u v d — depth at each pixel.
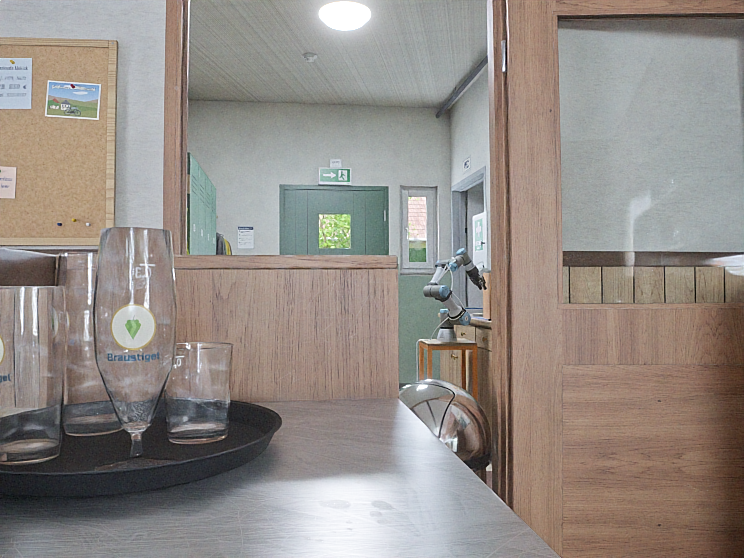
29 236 1.663
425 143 6.078
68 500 0.424
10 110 1.663
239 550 0.344
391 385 0.829
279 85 5.378
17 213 1.660
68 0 1.703
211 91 5.519
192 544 0.352
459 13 3.967
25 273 0.685
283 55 4.680
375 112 6.014
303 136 5.908
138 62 1.727
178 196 1.729
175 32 1.738
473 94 5.332
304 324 0.814
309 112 5.922
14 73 1.665
